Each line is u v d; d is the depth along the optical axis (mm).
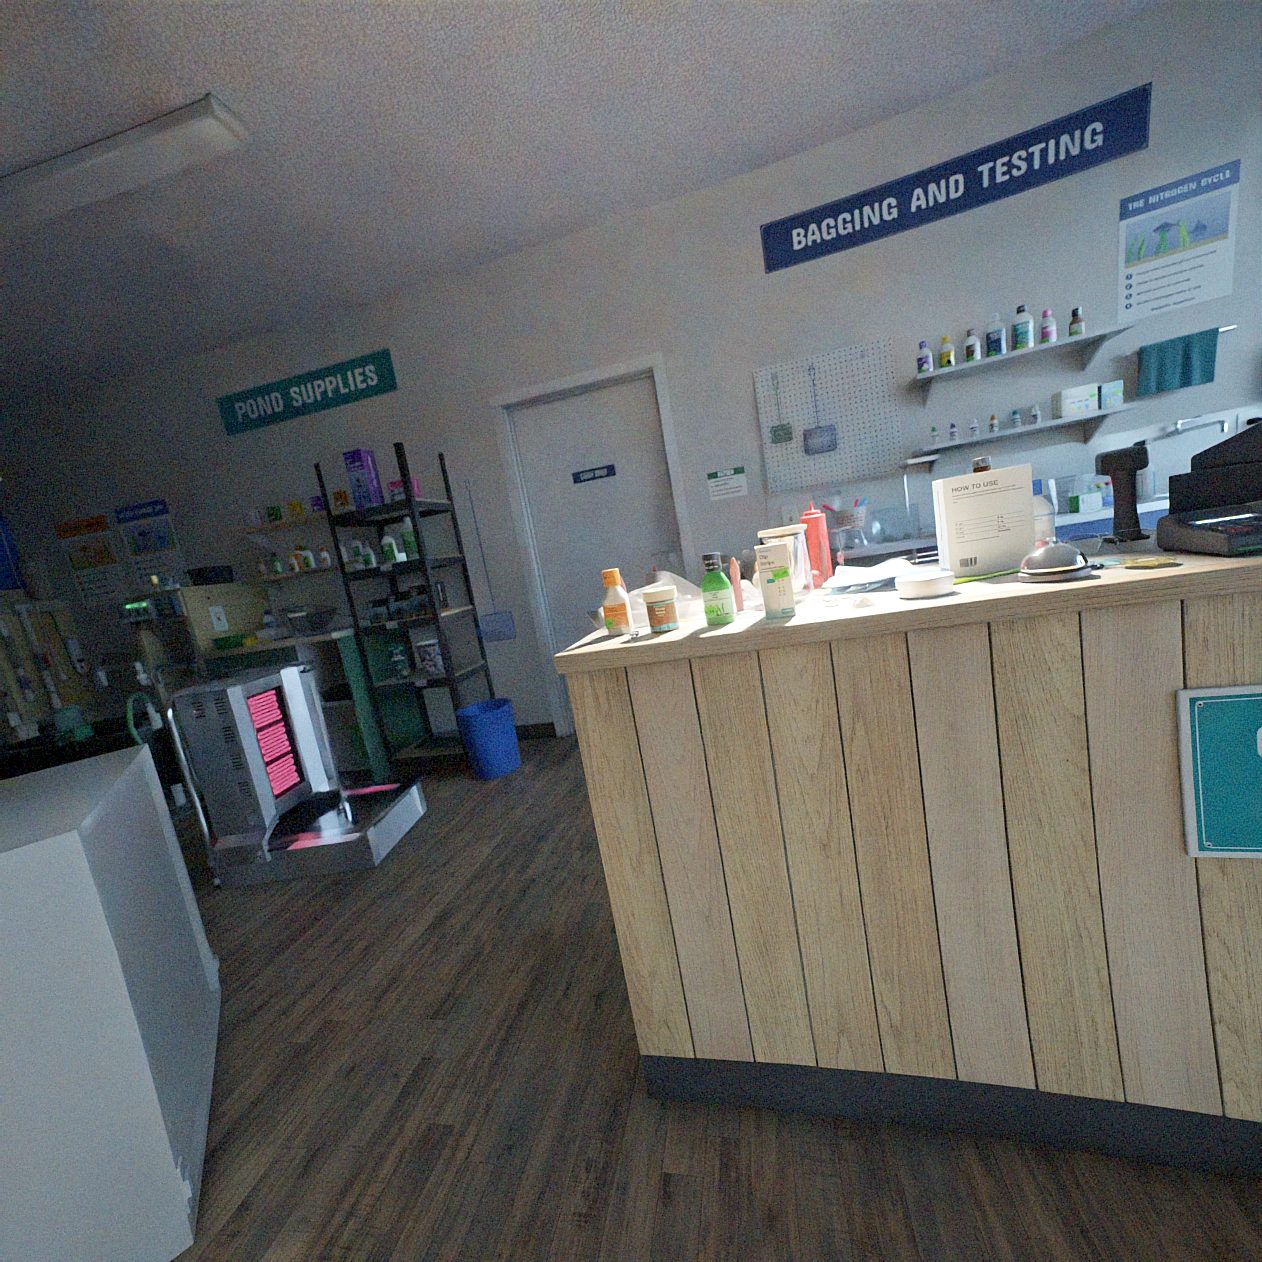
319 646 3258
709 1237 860
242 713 2155
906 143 2511
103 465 3832
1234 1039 816
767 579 893
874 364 2671
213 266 2702
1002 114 2427
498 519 3266
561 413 3147
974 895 859
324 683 3257
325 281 2942
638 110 2188
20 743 3707
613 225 2835
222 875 2216
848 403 2727
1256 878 772
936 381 2605
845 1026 947
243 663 3189
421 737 3606
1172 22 2285
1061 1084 881
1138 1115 870
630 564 3218
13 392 3724
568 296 2947
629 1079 1116
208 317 3121
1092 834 804
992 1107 919
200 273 2741
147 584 3936
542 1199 946
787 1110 1008
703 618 1042
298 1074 1282
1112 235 2417
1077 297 2475
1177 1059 838
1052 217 2447
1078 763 791
